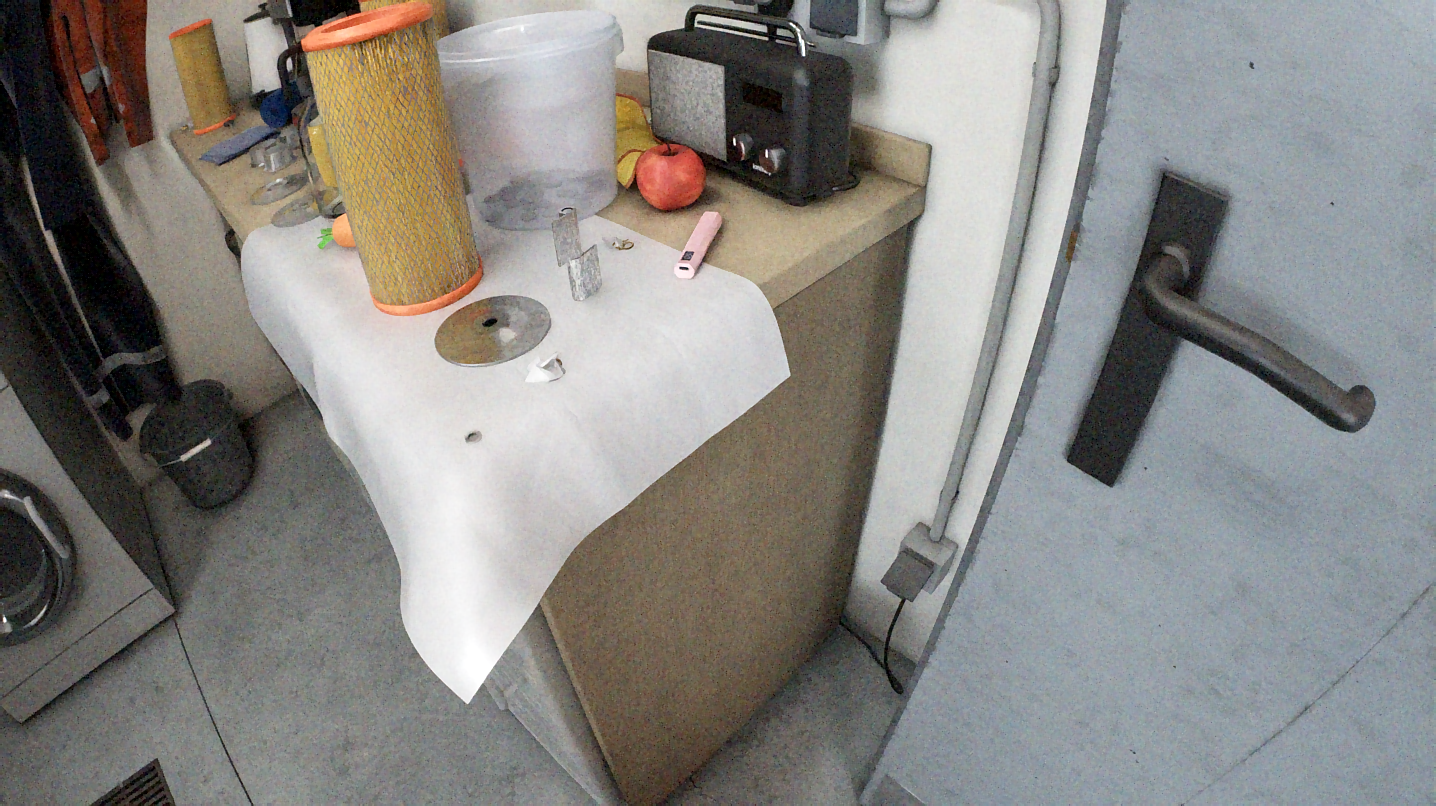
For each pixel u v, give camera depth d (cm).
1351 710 31.9
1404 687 27.7
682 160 68.0
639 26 94.2
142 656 122.4
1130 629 47.1
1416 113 18.5
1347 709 32.2
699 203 72.7
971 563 58.5
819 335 72.5
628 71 99.5
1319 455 30.2
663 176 67.8
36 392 100.6
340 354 55.1
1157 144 31.1
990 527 54.8
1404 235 21.7
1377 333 24.8
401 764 110.8
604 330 55.1
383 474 49.6
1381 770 30.0
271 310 68.6
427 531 43.9
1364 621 29.9
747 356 58.5
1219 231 30.5
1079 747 57.3
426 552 43.7
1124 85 30.9
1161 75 29.0
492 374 51.6
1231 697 41.0
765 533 84.8
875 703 119.9
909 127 73.8
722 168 80.0
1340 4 19.3
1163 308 29.1
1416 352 23.1
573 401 49.2
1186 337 28.7
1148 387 37.8
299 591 140.2
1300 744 36.4
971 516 97.1
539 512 46.7
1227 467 35.8
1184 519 39.8
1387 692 29.0
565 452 48.2
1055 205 65.8
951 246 78.1
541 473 47.0
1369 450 27.2
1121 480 42.8
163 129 132.6
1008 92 63.0
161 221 142.8
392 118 47.8
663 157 67.8
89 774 96.7
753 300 58.9
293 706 118.1
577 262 56.4
